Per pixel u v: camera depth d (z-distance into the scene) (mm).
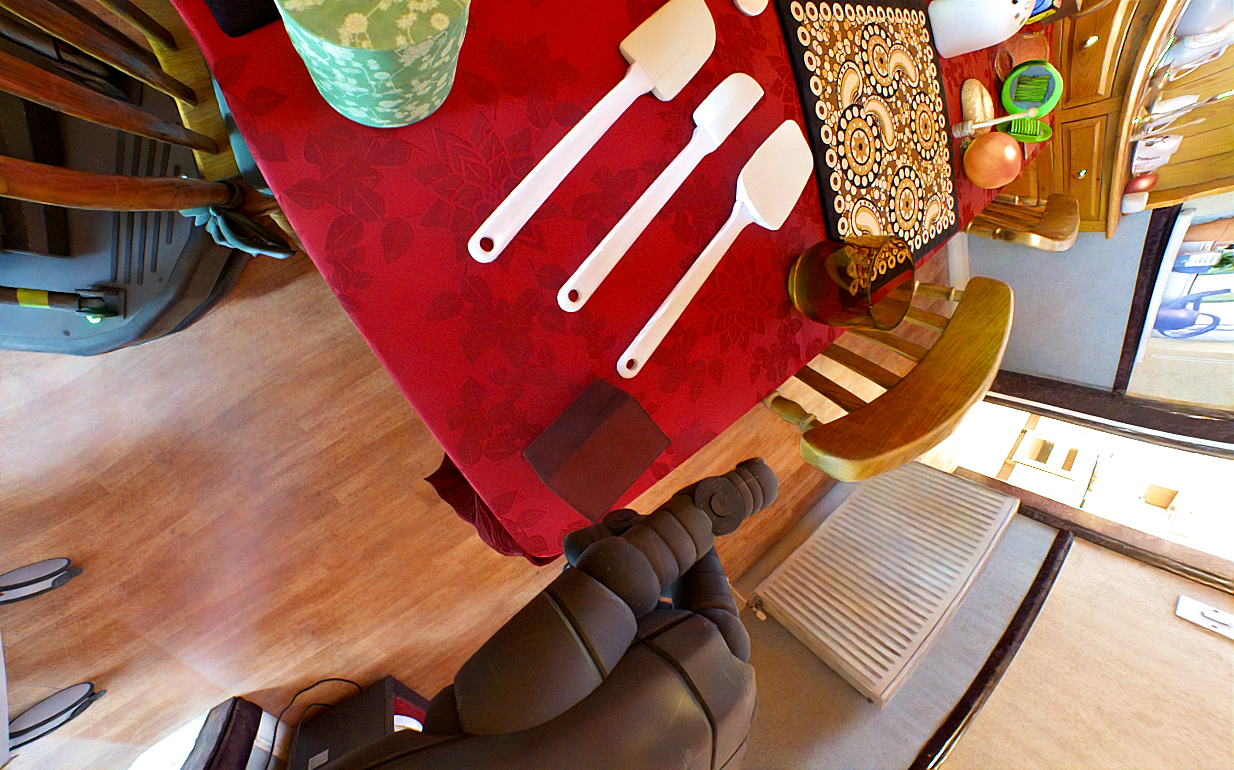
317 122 167
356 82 133
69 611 600
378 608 961
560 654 68
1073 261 1423
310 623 880
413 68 134
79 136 361
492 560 1090
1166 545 1579
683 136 262
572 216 240
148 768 666
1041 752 727
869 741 964
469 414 238
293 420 785
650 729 62
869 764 906
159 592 681
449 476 487
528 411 256
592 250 251
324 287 762
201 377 678
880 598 1237
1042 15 496
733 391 339
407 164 192
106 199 186
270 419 761
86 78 335
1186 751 671
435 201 203
